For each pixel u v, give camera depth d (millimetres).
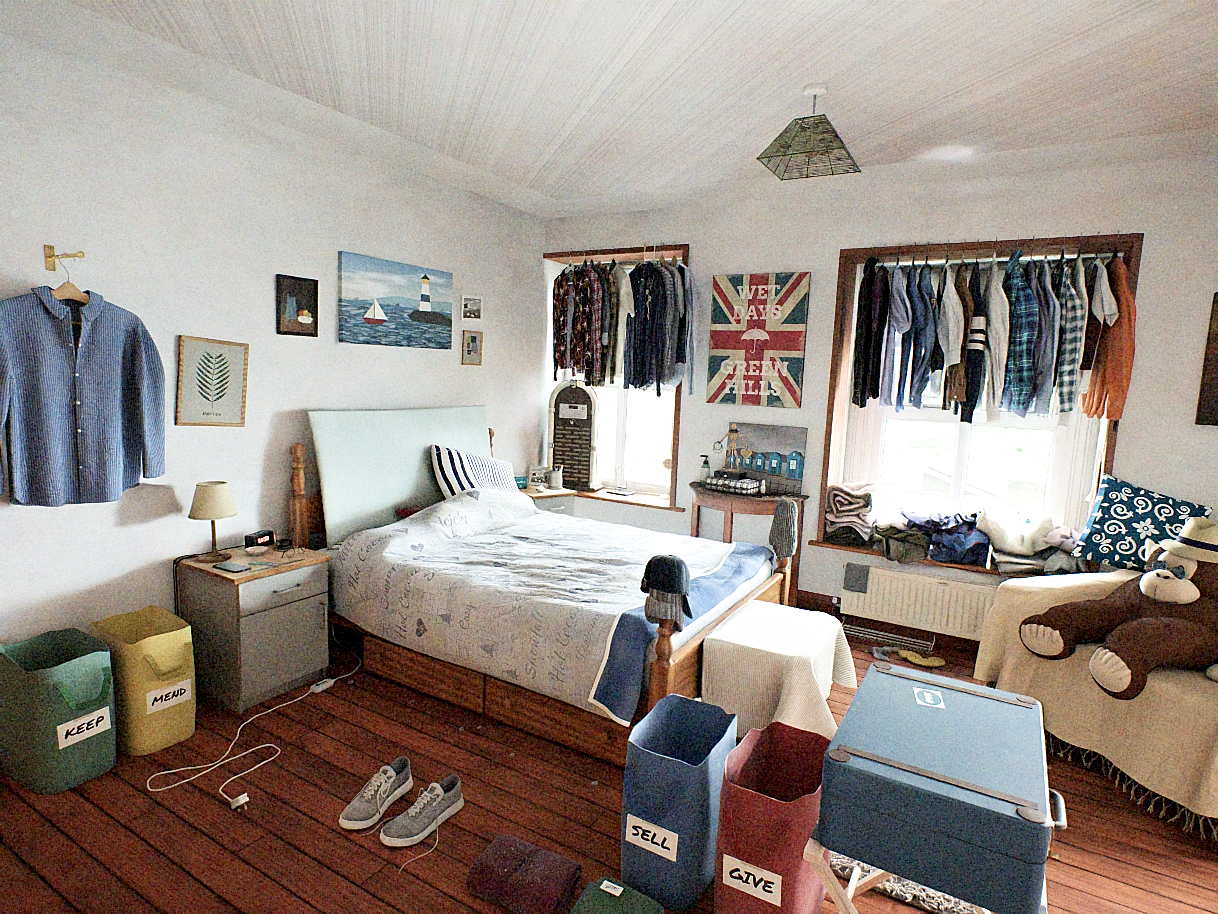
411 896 1868
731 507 4020
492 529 3725
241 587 2714
